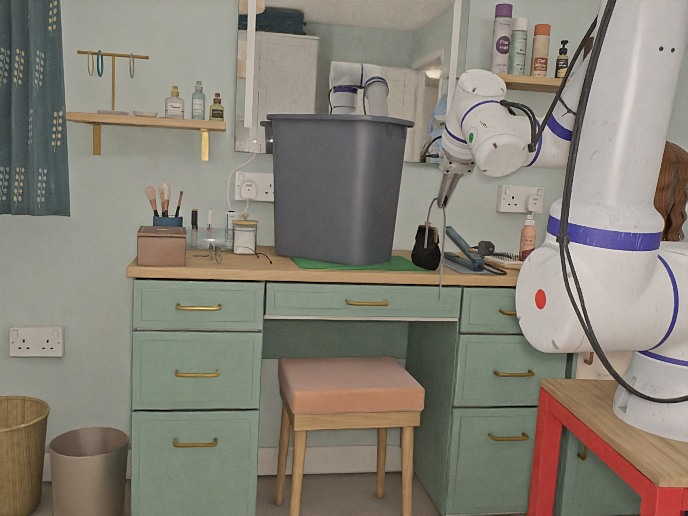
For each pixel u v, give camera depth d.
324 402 1.683
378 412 1.731
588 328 0.899
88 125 1.924
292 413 1.708
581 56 2.149
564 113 1.247
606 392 1.196
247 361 1.612
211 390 1.607
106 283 1.999
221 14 1.942
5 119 1.722
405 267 1.731
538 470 1.255
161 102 1.949
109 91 1.921
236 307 1.588
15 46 1.685
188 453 1.621
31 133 1.721
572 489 1.822
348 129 1.655
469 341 1.706
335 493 2.073
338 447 2.195
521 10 2.093
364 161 1.658
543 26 2.003
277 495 1.980
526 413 1.764
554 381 1.244
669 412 0.998
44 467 2.039
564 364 1.762
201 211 2.015
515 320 1.718
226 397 1.616
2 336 1.970
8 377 1.990
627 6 0.856
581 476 1.819
